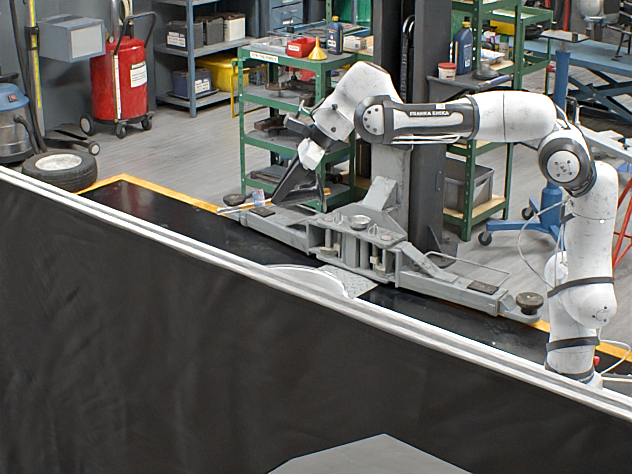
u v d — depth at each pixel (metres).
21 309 1.521
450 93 4.440
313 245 4.870
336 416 1.108
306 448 1.162
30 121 6.591
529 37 7.047
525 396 0.924
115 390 1.400
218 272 1.163
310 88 5.342
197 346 1.233
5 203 1.451
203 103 7.155
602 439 0.875
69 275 1.390
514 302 4.284
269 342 1.141
